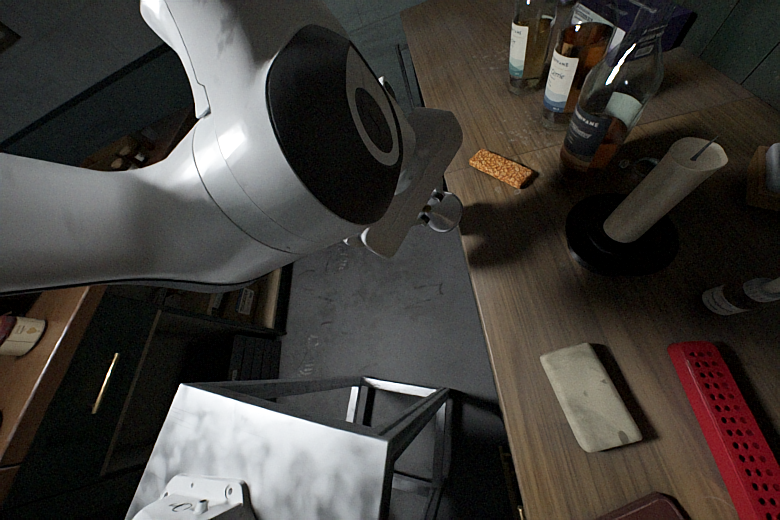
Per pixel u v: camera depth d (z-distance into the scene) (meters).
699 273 0.298
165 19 0.095
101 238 0.105
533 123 0.491
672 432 0.242
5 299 0.648
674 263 0.311
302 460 0.329
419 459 1.014
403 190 0.266
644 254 0.301
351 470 0.308
